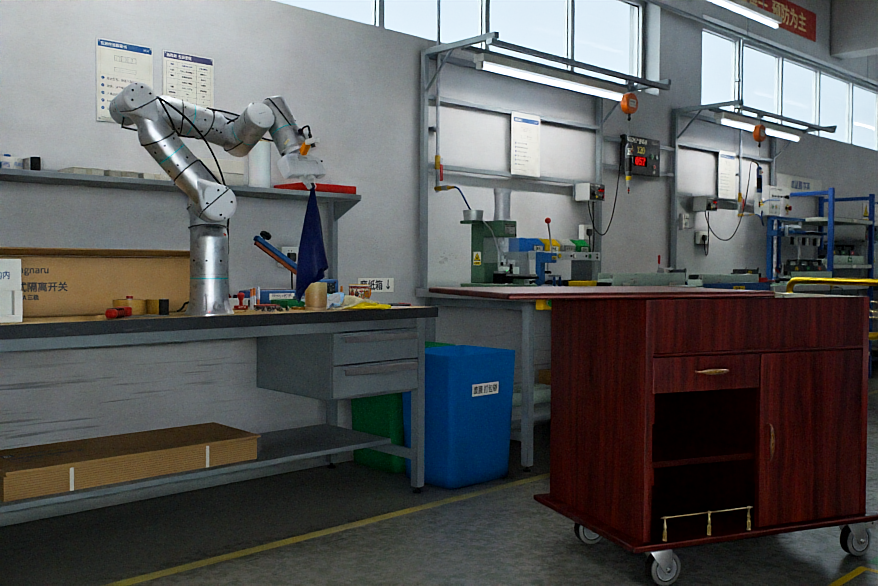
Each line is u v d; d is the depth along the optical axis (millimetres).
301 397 3897
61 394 3173
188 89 3484
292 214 3841
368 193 4133
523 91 4878
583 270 5054
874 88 8671
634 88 5107
